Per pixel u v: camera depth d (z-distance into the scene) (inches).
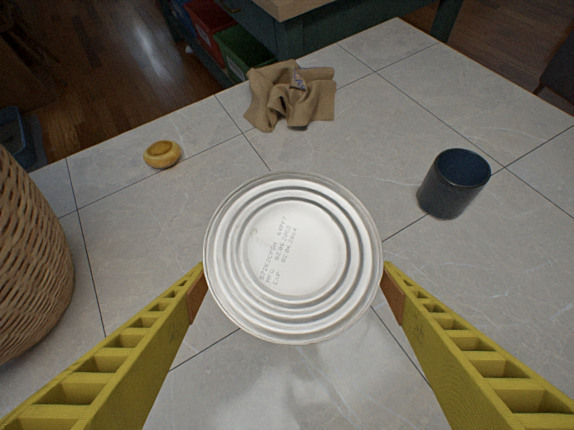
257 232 5.01
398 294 4.19
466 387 2.62
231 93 28.82
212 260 4.76
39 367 17.12
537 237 18.56
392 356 15.83
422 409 14.52
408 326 3.93
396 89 27.01
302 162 23.45
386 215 20.31
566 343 15.44
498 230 19.03
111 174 24.59
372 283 4.75
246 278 4.68
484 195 20.46
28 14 116.06
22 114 82.02
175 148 23.70
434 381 3.22
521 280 17.29
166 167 24.46
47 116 80.74
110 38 100.30
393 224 19.91
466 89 26.19
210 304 18.16
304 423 14.64
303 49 35.75
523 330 15.93
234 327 17.33
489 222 19.37
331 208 5.24
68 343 17.68
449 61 28.45
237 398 15.45
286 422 14.73
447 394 2.95
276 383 15.65
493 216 19.57
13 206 12.59
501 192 20.46
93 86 86.30
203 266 4.63
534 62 74.72
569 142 22.18
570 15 83.92
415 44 30.37
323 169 22.90
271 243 4.94
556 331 15.77
